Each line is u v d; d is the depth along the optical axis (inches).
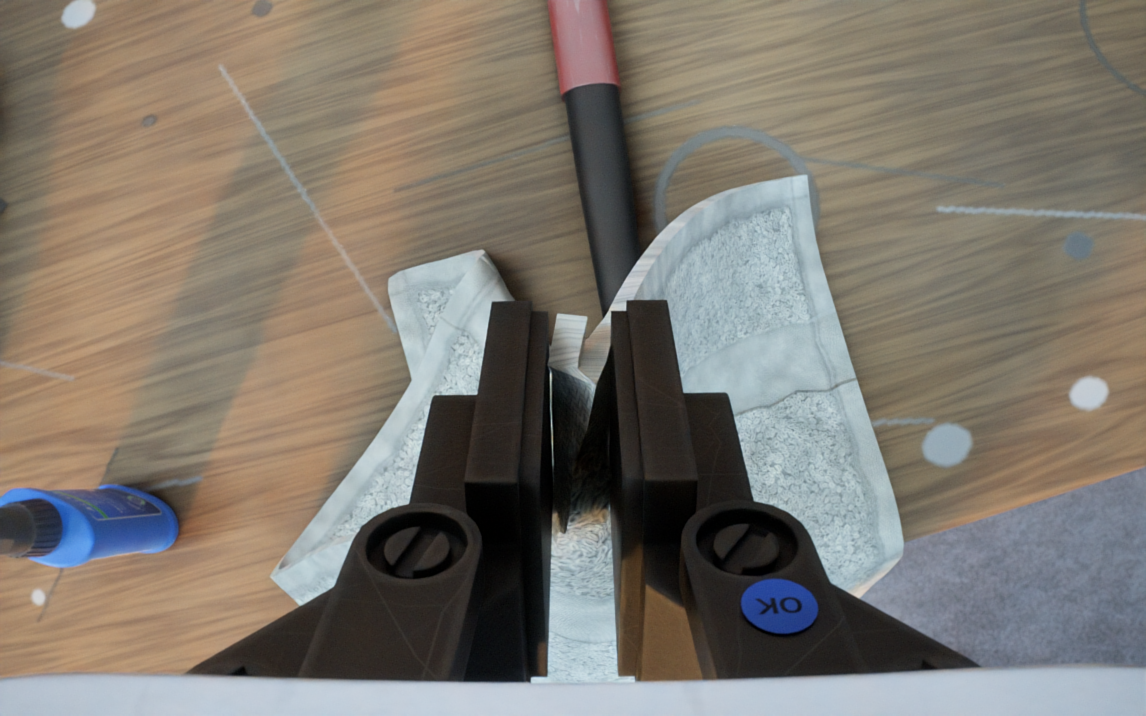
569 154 14.23
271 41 14.80
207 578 13.97
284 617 3.47
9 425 14.48
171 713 2.13
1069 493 47.70
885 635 3.36
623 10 14.41
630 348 4.60
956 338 13.52
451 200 14.29
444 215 14.27
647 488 3.68
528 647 4.18
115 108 14.90
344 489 13.78
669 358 4.42
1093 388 13.27
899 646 3.31
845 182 13.88
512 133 14.33
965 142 13.80
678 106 14.17
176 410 14.28
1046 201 13.62
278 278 14.37
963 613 47.50
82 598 14.09
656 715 2.14
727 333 12.71
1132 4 13.83
